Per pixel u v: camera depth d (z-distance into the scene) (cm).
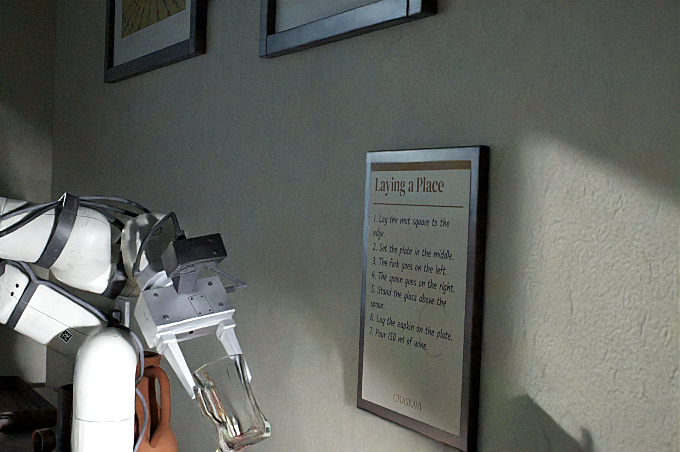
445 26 111.4
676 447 80.7
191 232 183.8
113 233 230.7
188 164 186.0
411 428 113.3
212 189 174.7
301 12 142.2
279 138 150.2
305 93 142.6
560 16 94.3
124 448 131.3
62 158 278.8
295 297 144.2
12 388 249.5
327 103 136.5
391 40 121.8
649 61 84.2
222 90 171.5
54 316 141.0
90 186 250.4
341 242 132.1
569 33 93.2
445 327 107.6
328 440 134.2
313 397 138.4
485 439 103.3
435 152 110.2
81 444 130.1
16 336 288.2
